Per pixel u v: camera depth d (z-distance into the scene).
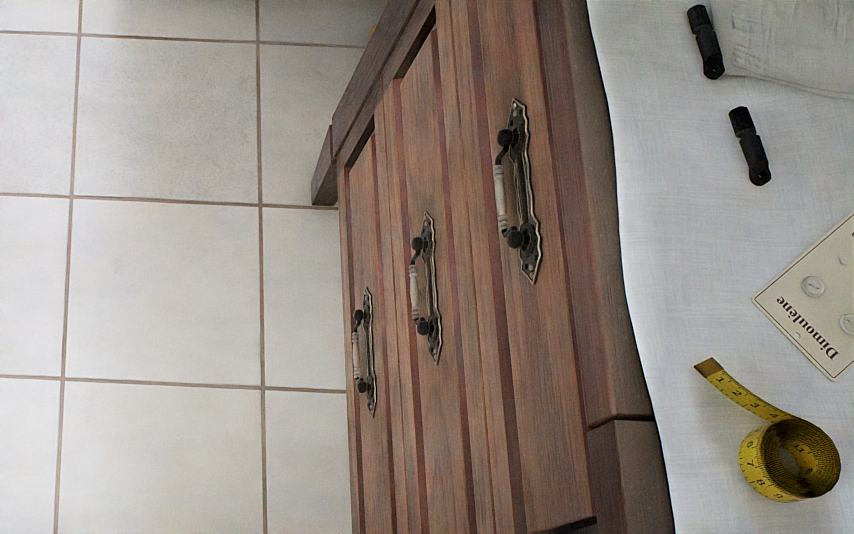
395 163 1.006
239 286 1.362
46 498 1.273
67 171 1.415
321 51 1.476
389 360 0.997
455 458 0.817
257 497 1.274
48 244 1.380
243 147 1.427
